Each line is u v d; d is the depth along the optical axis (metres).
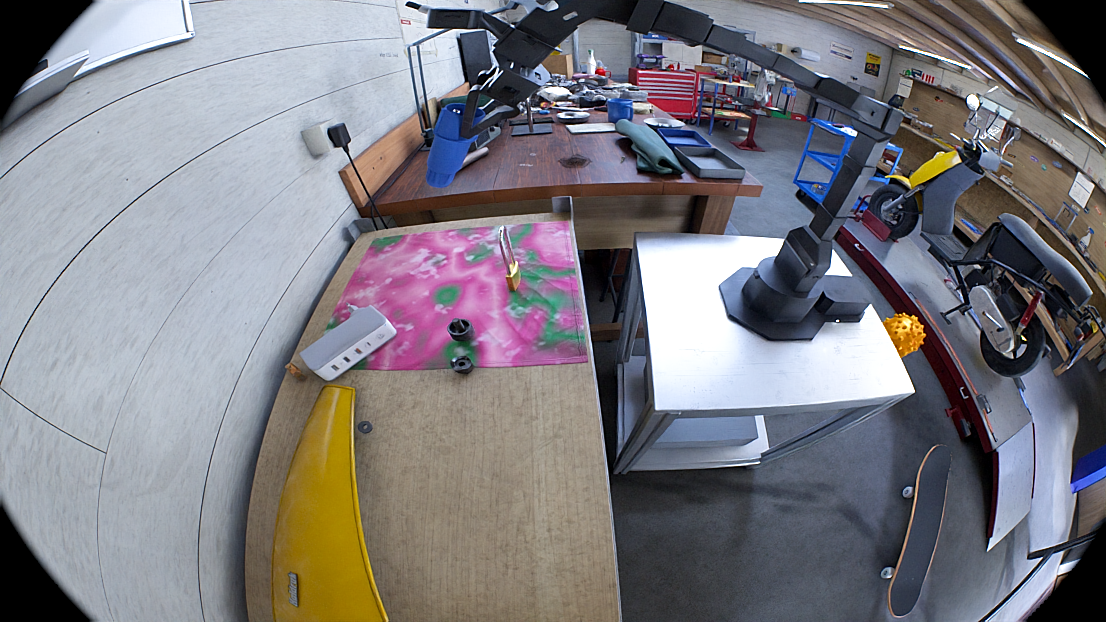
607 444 1.144
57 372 0.092
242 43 0.236
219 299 0.335
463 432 0.367
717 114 3.213
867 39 2.934
